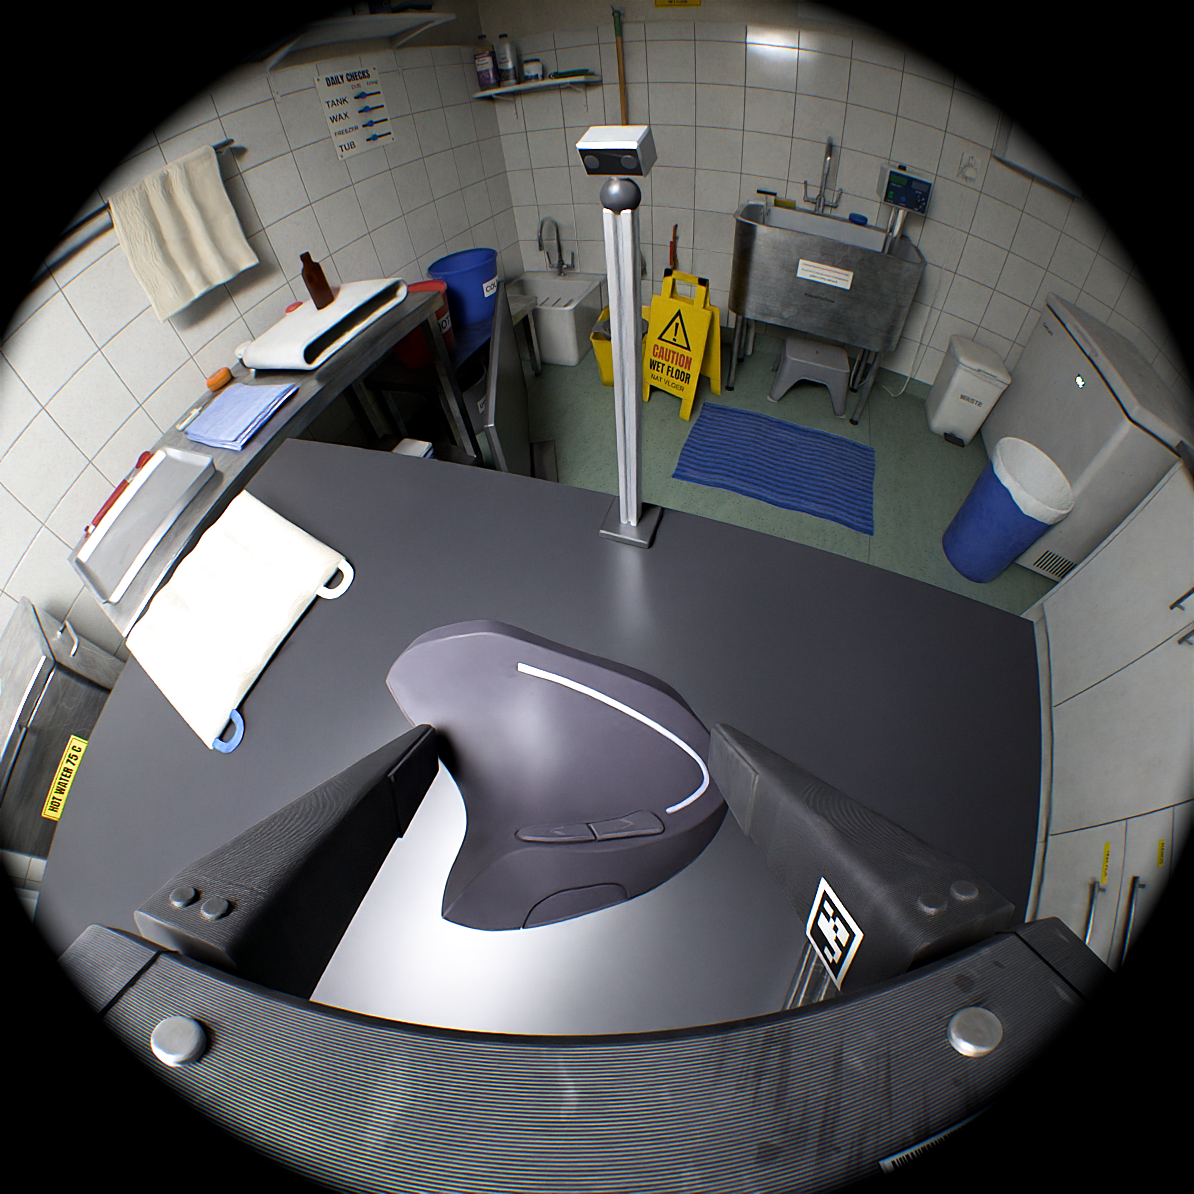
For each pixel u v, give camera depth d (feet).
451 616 1.617
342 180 3.284
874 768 1.213
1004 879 0.944
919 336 5.300
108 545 2.195
